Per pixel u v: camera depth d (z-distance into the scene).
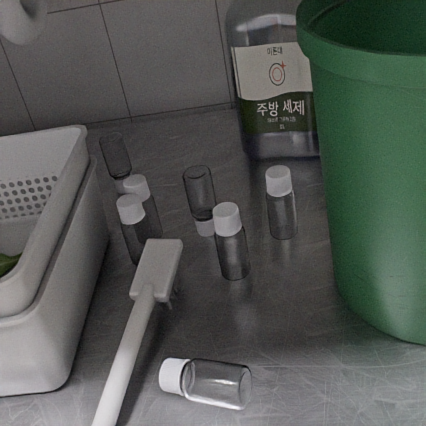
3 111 0.998
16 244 0.649
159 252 0.578
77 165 0.587
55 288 0.496
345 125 0.392
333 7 0.477
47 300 0.476
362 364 0.474
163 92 0.957
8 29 0.547
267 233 0.645
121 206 0.595
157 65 0.929
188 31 0.891
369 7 0.495
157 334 0.547
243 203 0.704
